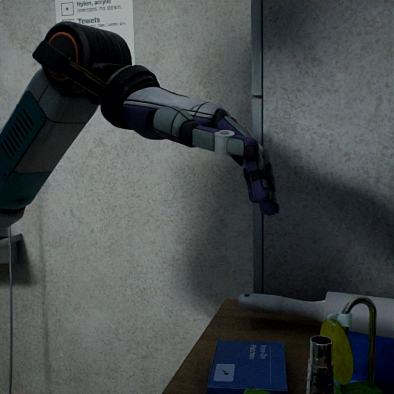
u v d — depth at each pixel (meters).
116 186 1.248
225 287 1.208
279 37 0.677
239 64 1.118
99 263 1.295
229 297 1.209
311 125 0.682
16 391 1.434
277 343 0.542
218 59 1.130
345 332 0.391
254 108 0.702
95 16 1.194
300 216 0.705
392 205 0.669
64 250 1.319
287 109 0.688
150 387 1.309
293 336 0.614
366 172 0.672
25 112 0.532
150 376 1.304
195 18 1.130
